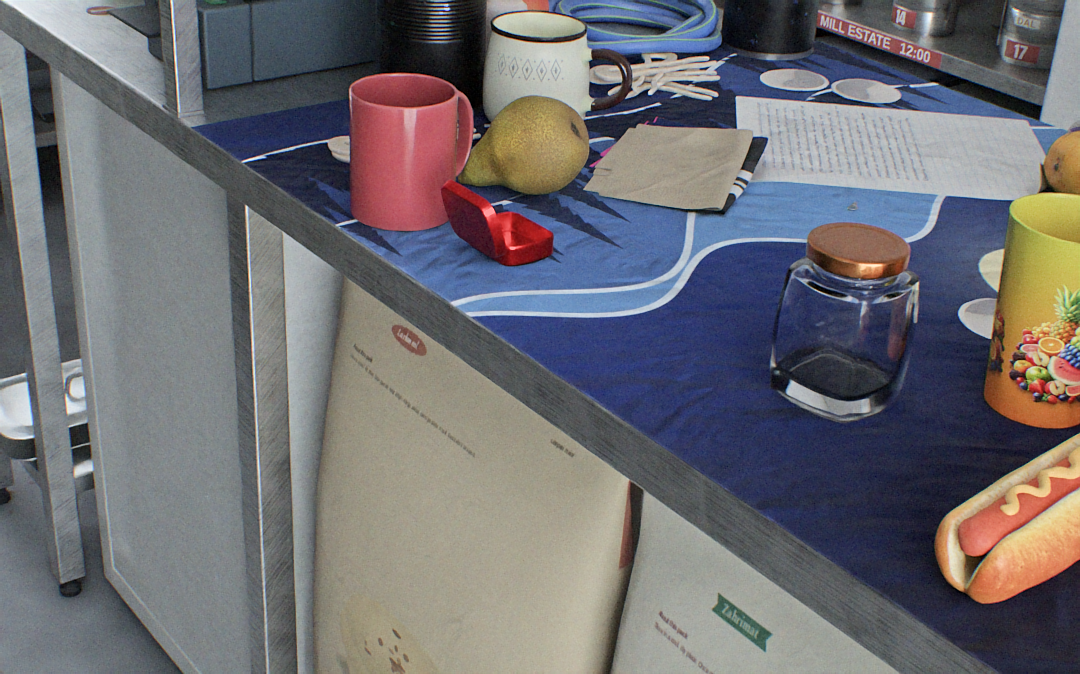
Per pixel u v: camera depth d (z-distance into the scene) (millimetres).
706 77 1459
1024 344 899
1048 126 1424
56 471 2053
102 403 1959
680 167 1235
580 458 1154
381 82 1142
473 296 1035
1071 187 1221
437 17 1295
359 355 1369
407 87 1150
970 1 3216
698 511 867
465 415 1253
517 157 1158
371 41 1470
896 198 1240
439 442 1275
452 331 1035
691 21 1553
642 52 1497
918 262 1128
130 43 1494
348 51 1459
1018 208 910
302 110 1347
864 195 1242
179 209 1587
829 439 893
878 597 766
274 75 1419
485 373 1014
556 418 959
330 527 1425
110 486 2023
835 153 1325
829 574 791
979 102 1477
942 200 1242
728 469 858
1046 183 1262
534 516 1187
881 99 1464
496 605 1228
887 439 897
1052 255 864
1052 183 1237
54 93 1796
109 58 1449
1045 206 923
